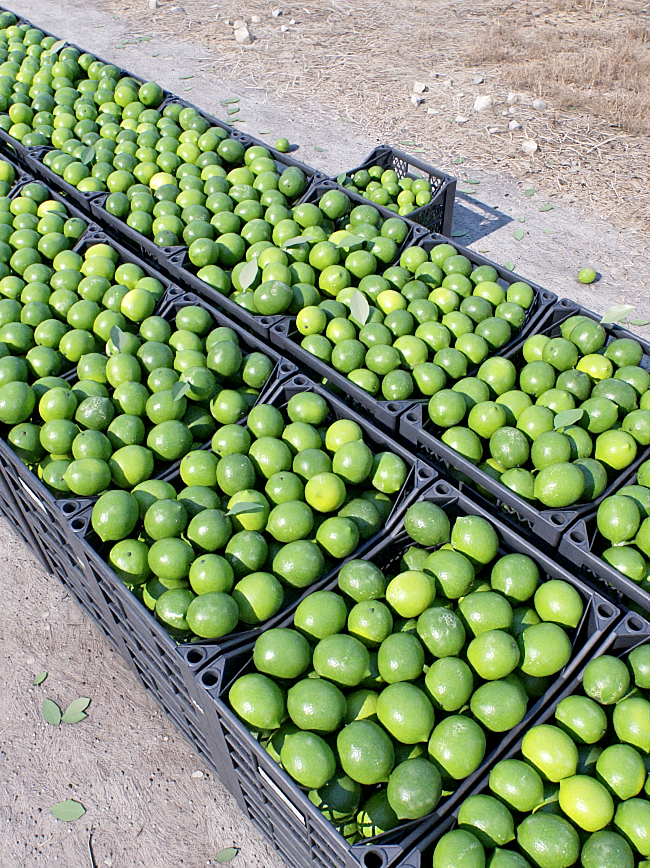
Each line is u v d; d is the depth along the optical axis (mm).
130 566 1197
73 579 1658
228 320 1599
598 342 1500
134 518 1227
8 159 2127
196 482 1325
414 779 940
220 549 1341
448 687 1025
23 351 1590
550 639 1071
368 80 3868
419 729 993
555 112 3591
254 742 993
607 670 1030
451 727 992
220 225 1862
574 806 920
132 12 4717
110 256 1790
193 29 4455
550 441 1301
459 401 1375
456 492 1276
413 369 1534
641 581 1206
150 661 1372
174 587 1214
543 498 1249
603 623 1103
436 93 3745
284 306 1612
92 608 1641
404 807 932
